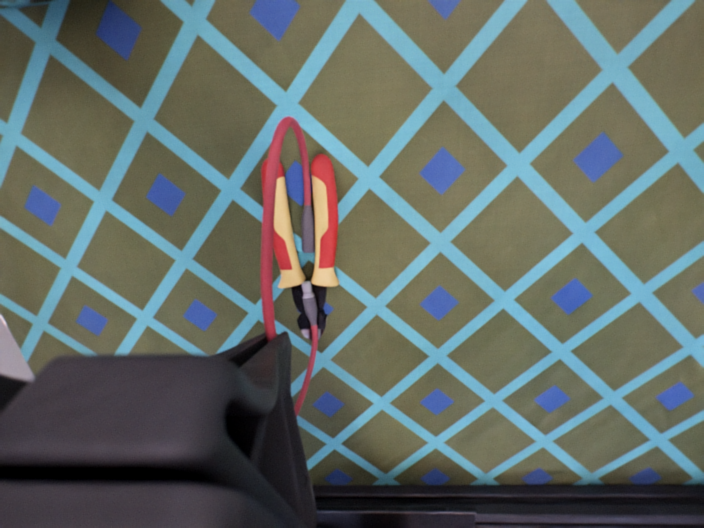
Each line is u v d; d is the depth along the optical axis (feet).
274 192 0.386
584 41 0.569
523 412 0.883
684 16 0.548
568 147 0.633
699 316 0.748
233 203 0.716
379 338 0.823
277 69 0.615
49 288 0.828
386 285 0.767
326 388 0.894
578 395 0.851
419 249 0.729
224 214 0.727
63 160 0.704
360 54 0.597
